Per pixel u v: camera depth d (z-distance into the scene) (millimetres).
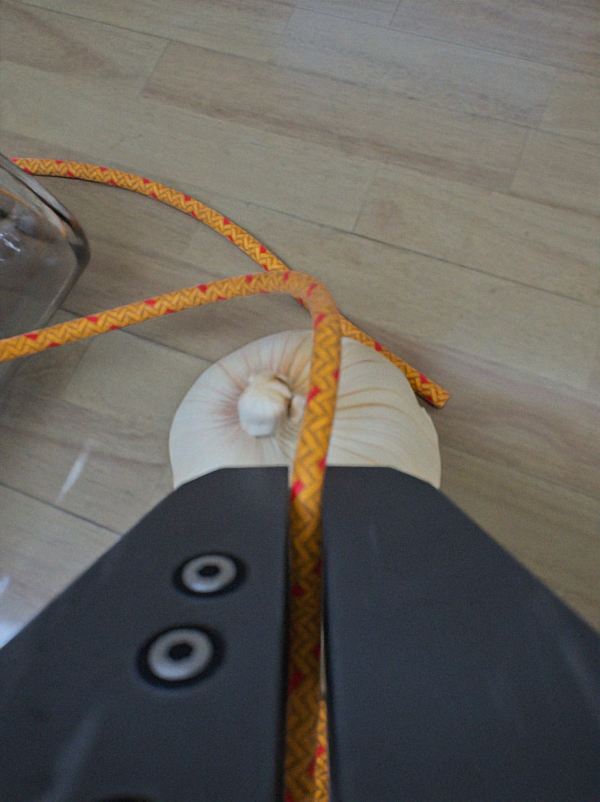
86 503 162
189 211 183
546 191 179
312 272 177
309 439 91
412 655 59
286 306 175
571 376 162
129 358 174
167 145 195
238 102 198
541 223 176
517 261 173
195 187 190
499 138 186
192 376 170
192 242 184
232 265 180
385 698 55
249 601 66
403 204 182
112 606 66
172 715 53
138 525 80
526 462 156
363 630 62
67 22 215
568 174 180
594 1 199
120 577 70
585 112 186
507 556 74
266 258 174
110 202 191
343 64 199
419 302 172
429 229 178
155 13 213
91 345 176
